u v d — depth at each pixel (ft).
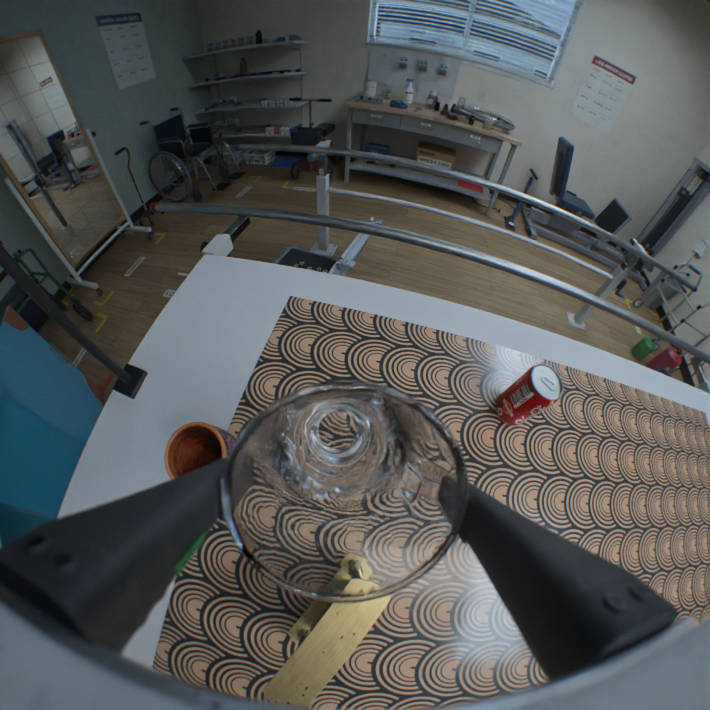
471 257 2.658
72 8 2.011
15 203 3.260
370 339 1.727
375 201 8.095
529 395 1.227
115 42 3.377
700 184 4.474
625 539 1.100
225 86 7.490
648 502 1.209
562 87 5.201
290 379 1.553
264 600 0.964
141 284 5.807
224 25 5.348
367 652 0.865
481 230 7.782
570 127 6.155
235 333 1.697
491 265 2.660
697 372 2.434
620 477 1.314
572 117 5.849
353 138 8.982
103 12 2.605
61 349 4.674
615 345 5.887
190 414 1.404
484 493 0.266
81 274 5.912
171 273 6.023
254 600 0.958
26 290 0.668
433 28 5.054
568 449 1.418
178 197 8.110
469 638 0.895
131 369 1.463
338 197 8.097
